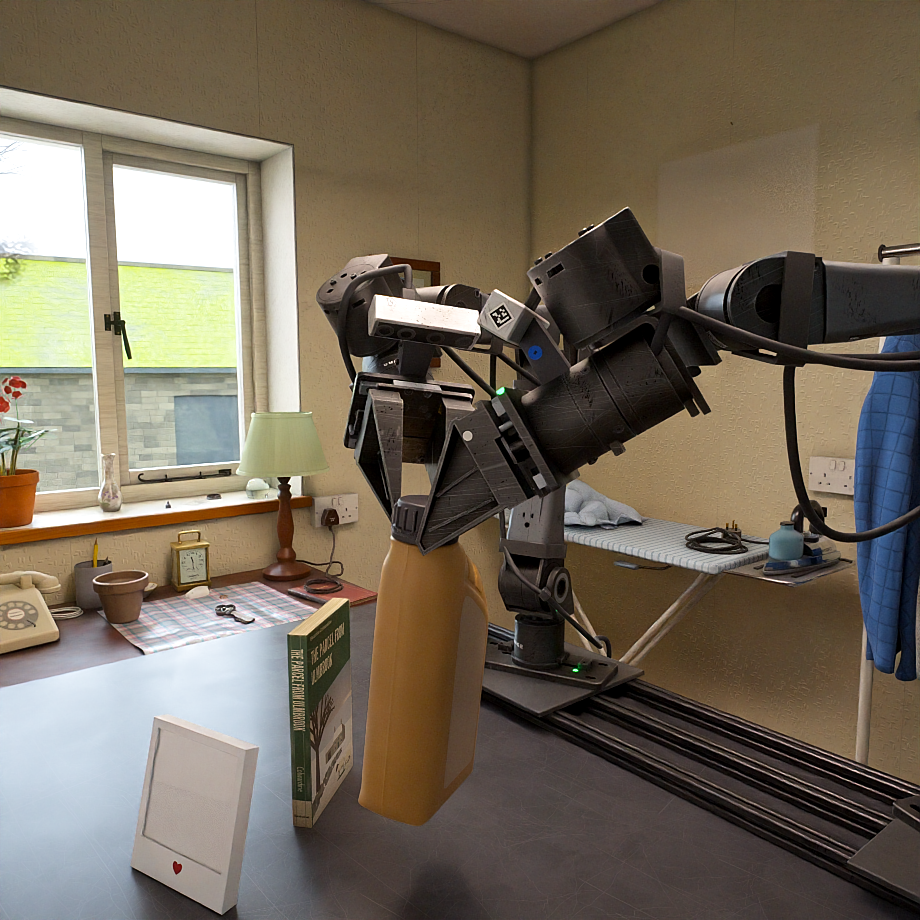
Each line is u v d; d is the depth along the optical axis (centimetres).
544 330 51.4
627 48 234.8
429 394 62.3
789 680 208.7
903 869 58.0
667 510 235.9
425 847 65.1
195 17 194.0
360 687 98.2
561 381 49.8
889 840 61.6
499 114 259.7
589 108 248.1
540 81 264.0
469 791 73.8
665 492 236.0
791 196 198.4
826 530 53.3
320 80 217.1
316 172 218.8
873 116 181.5
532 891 59.6
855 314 48.2
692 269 222.8
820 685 202.0
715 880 60.8
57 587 168.4
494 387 83.1
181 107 193.7
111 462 199.8
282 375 228.5
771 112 200.9
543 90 263.2
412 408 62.7
